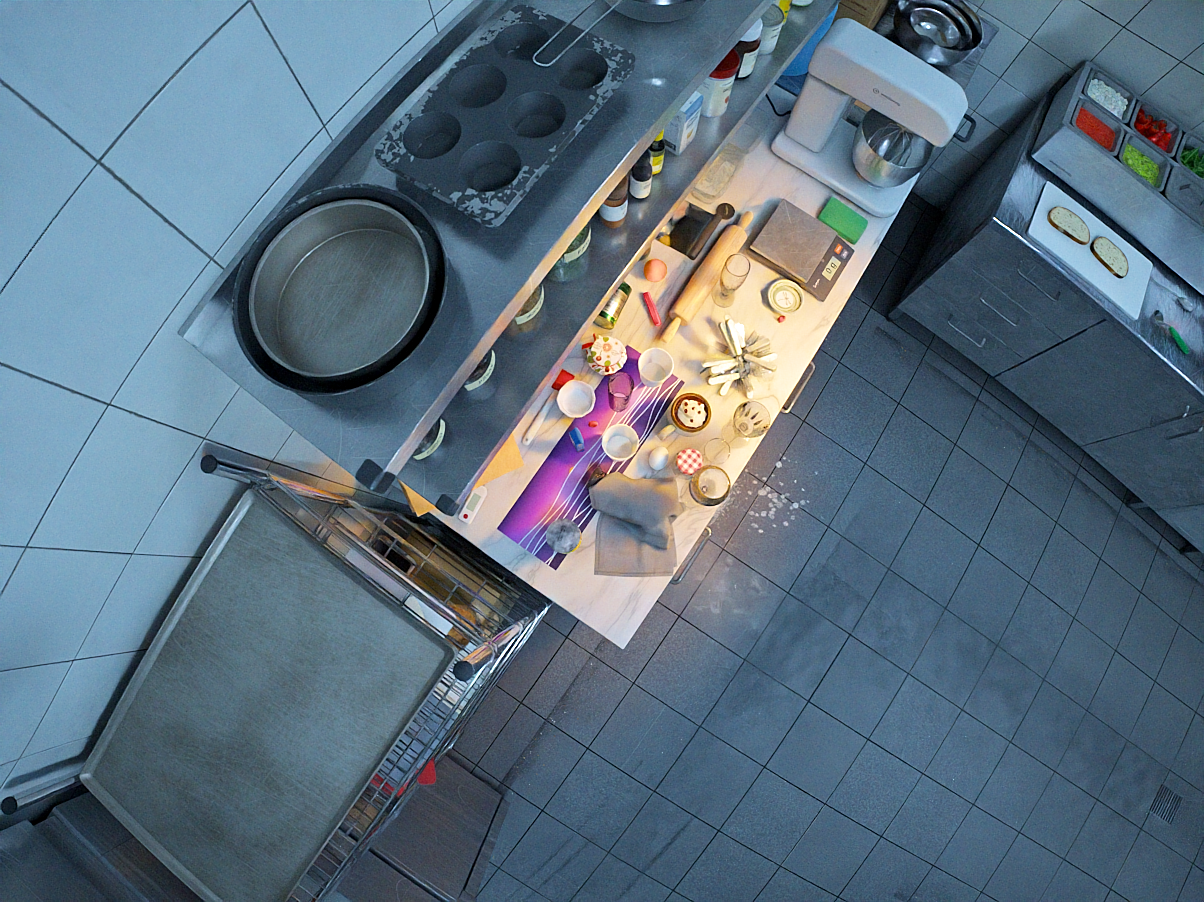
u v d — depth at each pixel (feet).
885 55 4.106
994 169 6.381
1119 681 7.277
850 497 7.791
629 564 4.821
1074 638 7.408
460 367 2.173
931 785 7.114
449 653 2.757
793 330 5.151
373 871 4.072
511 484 4.938
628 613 4.760
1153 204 4.816
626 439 4.963
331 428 2.135
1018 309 6.199
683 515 4.889
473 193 2.124
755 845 7.028
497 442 3.261
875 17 5.306
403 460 2.206
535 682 7.424
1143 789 6.979
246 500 2.875
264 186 2.067
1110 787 7.004
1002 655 7.391
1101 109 4.887
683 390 5.064
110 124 1.365
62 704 2.464
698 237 5.275
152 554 2.662
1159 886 6.731
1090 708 7.222
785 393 5.056
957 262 6.272
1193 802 6.925
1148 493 7.007
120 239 1.628
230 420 2.708
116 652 2.728
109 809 2.563
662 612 7.561
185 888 2.740
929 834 6.990
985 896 6.790
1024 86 5.866
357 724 2.708
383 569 2.898
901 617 7.515
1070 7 4.794
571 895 6.931
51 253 1.424
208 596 2.809
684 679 7.416
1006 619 7.481
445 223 2.270
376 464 2.111
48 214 1.348
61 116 1.229
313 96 1.989
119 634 2.687
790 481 7.832
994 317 6.589
